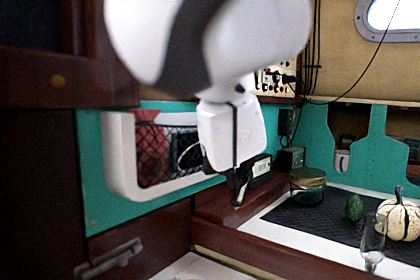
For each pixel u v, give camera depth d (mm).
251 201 568
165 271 436
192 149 450
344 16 773
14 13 268
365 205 687
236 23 185
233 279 429
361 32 762
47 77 259
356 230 548
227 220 492
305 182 629
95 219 334
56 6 301
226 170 415
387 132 1191
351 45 790
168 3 139
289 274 407
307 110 873
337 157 881
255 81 581
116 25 166
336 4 773
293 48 249
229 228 462
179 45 155
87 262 322
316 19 809
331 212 629
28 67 245
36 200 269
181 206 457
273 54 232
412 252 478
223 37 174
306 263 391
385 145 782
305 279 395
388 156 783
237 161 397
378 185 807
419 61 726
